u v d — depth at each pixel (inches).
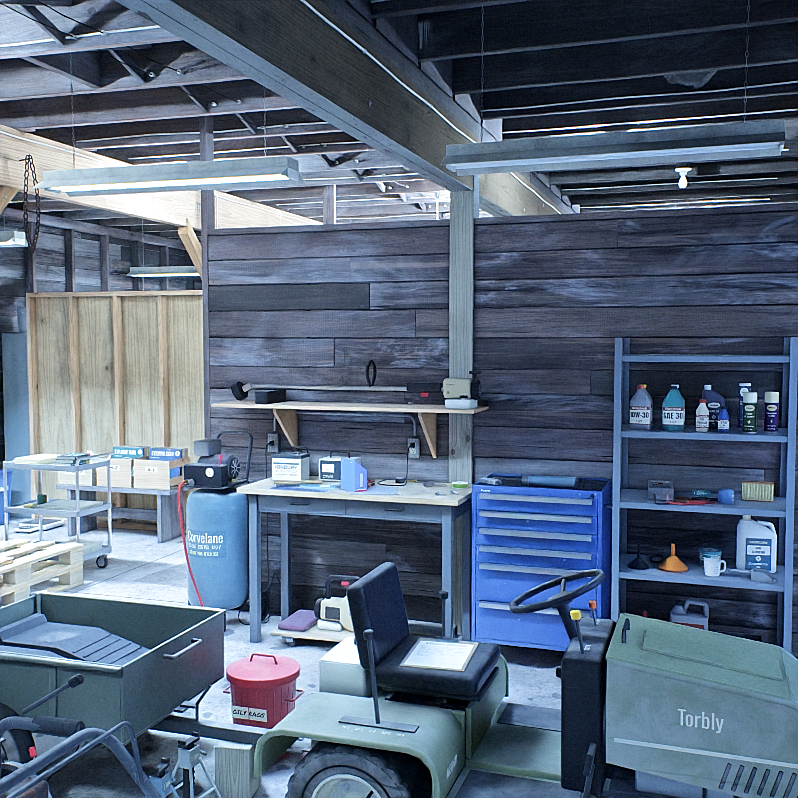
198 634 150.27
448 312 214.35
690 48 178.08
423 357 217.03
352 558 225.90
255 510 209.51
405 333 218.04
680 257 197.56
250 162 154.68
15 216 366.41
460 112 201.25
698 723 110.83
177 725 144.54
